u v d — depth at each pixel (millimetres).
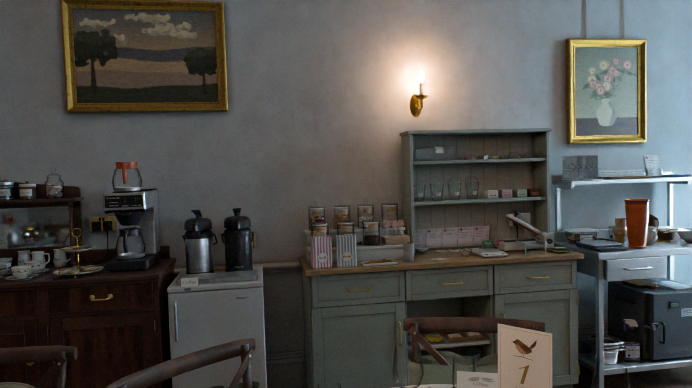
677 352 3221
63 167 3045
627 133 3621
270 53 3214
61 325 2570
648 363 3194
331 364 2854
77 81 3014
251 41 3192
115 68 3045
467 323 1794
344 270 2815
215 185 3194
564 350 3088
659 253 3122
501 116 3486
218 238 3211
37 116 3009
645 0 3626
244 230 2920
